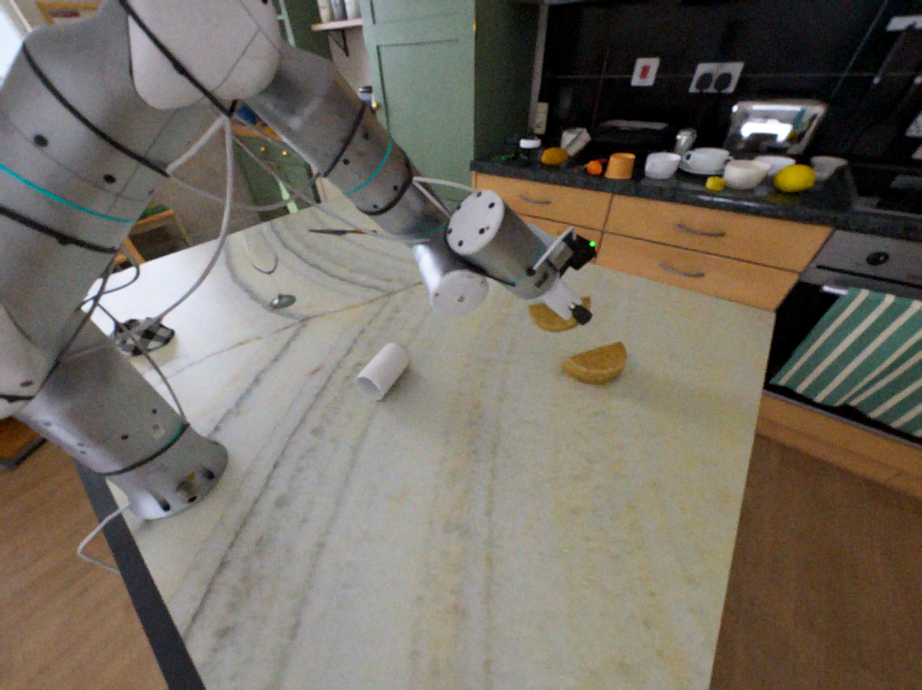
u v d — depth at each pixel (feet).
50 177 0.873
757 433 4.705
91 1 7.241
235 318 3.278
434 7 4.274
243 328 3.149
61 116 0.830
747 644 3.092
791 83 3.894
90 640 3.318
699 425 2.153
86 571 3.778
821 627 3.158
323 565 1.650
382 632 1.449
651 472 1.933
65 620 3.448
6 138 0.826
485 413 2.296
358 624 1.473
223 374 2.695
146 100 0.881
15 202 0.872
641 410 2.259
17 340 1.022
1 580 3.747
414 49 4.724
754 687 2.887
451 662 1.369
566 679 1.318
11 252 0.915
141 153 0.949
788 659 3.007
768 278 3.510
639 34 4.428
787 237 3.249
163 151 0.991
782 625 3.181
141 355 2.917
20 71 0.801
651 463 1.974
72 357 1.335
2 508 4.370
